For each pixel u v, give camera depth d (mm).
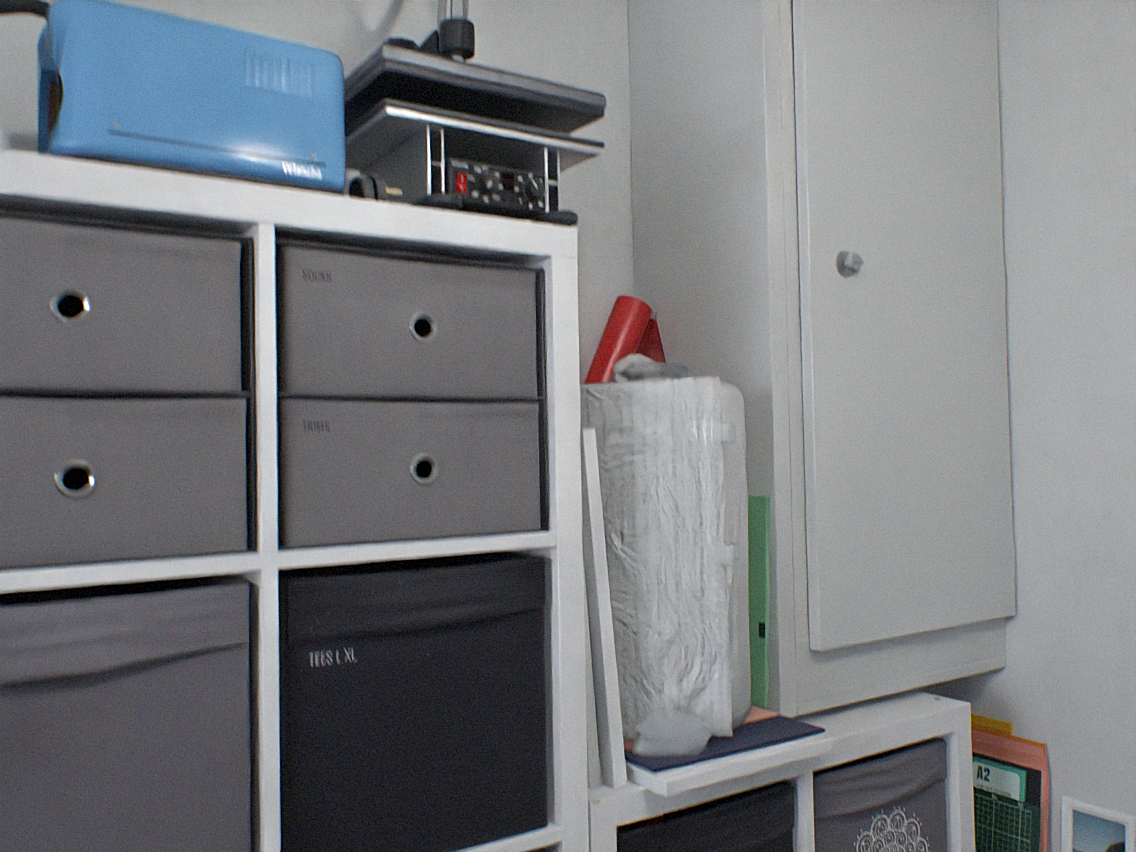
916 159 1638
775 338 1475
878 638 1541
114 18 922
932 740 1594
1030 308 1735
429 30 1549
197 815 935
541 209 1187
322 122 1032
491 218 1127
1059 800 1691
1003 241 1778
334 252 1055
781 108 1500
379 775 1040
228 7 1375
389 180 1203
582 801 1169
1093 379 1641
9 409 859
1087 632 1650
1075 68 1668
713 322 1577
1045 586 1712
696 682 1293
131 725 904
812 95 1502
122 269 921
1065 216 1682
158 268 938
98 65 914
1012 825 1710
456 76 1117
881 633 1546
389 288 1070
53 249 889
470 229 1112
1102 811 1612
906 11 1637
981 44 1753
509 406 1142
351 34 1475
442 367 1101
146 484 919
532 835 1132
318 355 1022
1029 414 1736
